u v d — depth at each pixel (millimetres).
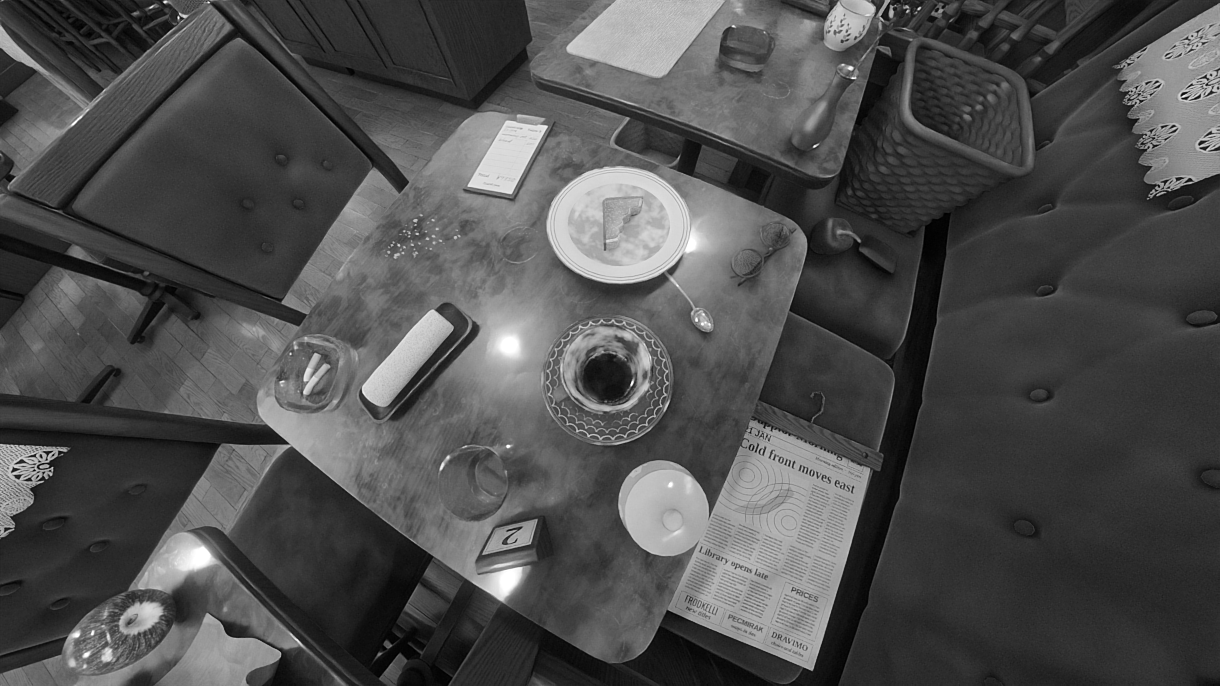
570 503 317
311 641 286
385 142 1334
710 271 385
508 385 352
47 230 297
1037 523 302
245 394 1010
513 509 316
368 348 369
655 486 251
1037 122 494
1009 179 441
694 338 362
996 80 508
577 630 282
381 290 391
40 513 312
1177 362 243
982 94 535
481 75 1257
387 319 379
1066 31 459
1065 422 306
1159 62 337
